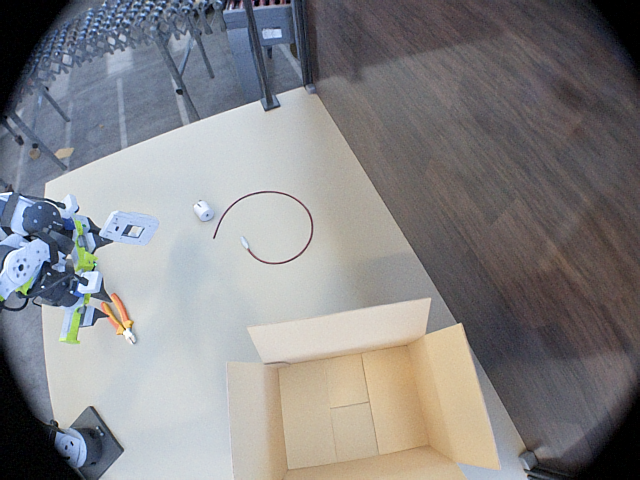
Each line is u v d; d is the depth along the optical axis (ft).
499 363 1.966
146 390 2.195
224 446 2.026
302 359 2.011
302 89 3.665
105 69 7.983
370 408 2.118
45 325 2.416
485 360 2.142
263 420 1.609
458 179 1.689
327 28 2.547
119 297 2.536
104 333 2.393
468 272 1.952
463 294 2.120
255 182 3.050
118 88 7.506
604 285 1.028
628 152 0.787
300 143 3.268
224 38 8.306
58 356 2.296
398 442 1.999
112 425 2.069
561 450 1.545
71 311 1.716
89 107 7.230
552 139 1.040
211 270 2.636
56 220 1.672
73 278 1.729
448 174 1.762
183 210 2.922
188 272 2.632
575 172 0.999
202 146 3.290
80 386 2.192
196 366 2.280
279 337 1.641
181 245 2.752
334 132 3.329
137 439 2.032
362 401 2.141
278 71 7.481
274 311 2.464
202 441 2.039
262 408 1.637
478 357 2.232
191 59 7.900
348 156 3.172
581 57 0.810
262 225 2.826
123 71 7.856
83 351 2.322
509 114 1.184
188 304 2.503
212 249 2.727
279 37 4.633
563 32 0.826
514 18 0.970
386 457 1.884
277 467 1.666
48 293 1.565
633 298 0.916
